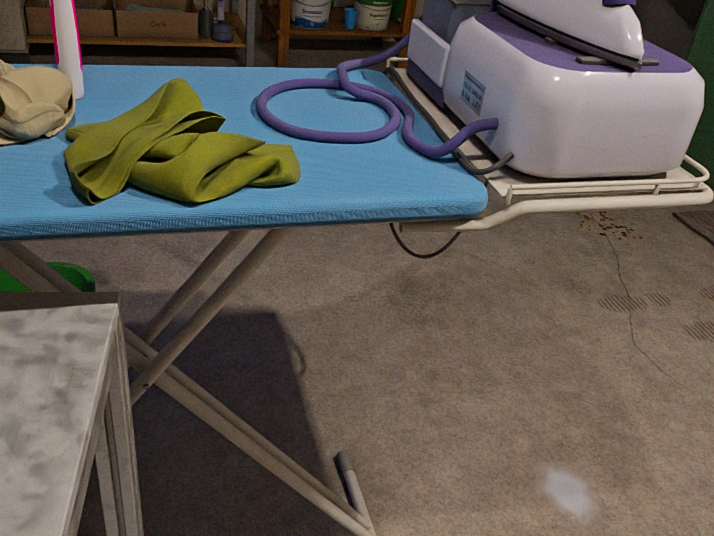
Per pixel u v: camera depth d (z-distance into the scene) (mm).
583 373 1937
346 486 1534
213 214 679
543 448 1689
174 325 1923
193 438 1600
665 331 2143
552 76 734
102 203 659
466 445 1671
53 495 537
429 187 759
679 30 3325
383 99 934
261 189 715
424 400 1782
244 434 1139
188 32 3532
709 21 2576
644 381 1936
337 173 764
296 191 719
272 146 796
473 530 1474
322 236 2392
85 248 2184
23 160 713
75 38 818
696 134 2862
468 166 799
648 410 1840
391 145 842
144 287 2050
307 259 2265
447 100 922
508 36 822
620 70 754
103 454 834
